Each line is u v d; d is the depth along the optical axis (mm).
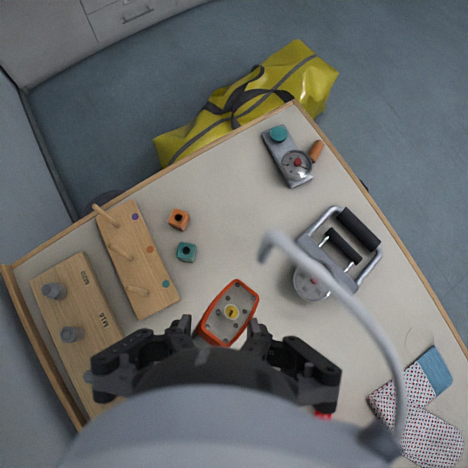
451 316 1292
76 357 491
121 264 534
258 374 117
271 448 61
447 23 1716
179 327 228
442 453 482
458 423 499
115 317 526
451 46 1664
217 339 234
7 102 1156
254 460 54
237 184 593
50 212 1056
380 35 1646
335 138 1470
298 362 192
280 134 592
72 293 514
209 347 132
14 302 511
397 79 1572
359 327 540
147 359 208
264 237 91
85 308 509
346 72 1566
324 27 1639
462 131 1515
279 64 1202
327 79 1188
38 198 1006
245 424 68
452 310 1298
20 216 794
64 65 1509
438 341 535
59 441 443
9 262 620
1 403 377
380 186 1421
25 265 549
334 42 1614
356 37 1631
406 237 1370
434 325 542
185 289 548
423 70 1599
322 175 602
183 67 1542
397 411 98
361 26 1656
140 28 1587
